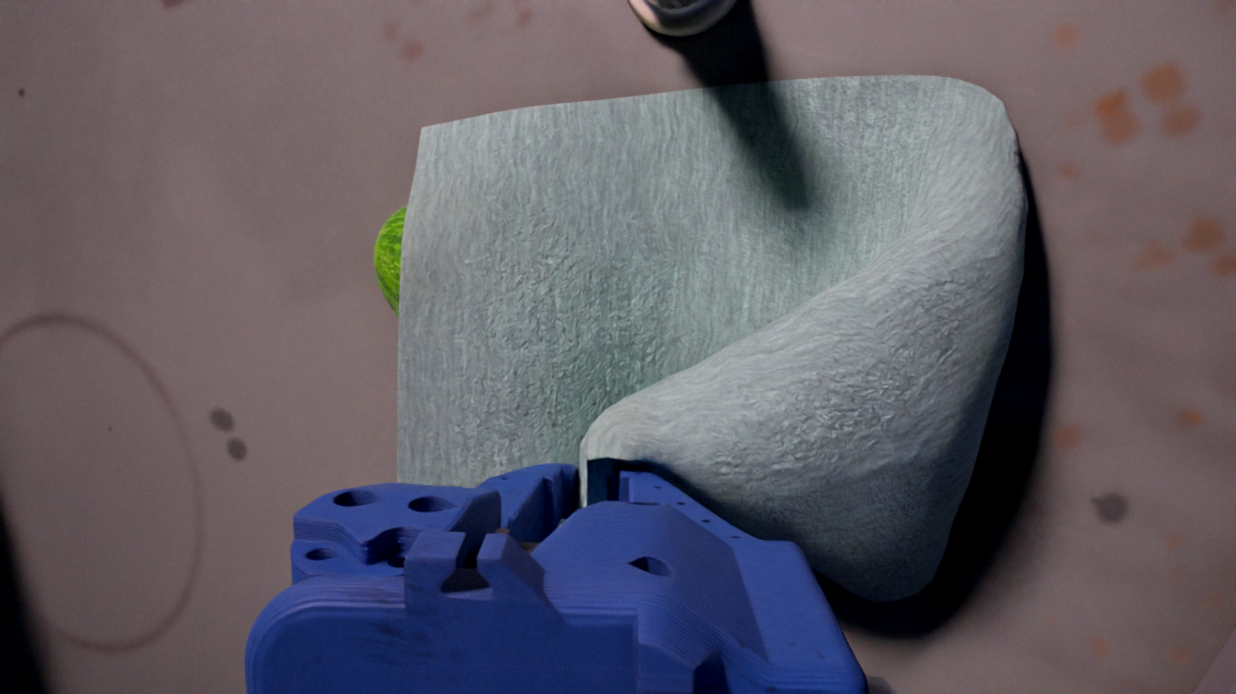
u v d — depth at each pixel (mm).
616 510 103
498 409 182
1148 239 168
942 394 158
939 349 157
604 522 99
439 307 185
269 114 242
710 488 163
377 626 81
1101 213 171
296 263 244
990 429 183
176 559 276
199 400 264
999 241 158
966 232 157
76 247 276
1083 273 173
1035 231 175
